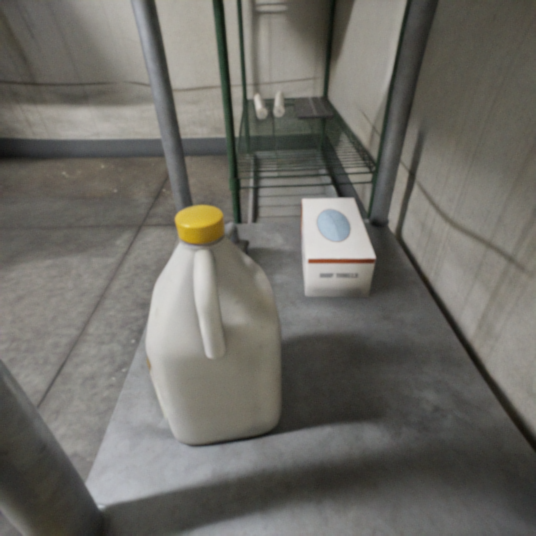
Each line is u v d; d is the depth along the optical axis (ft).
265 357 1.246
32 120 6.515
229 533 1.274
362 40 4.206
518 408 1.782
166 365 1.190
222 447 1.505
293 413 1.616
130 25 5.724
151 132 6.622
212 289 1.028
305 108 5.310
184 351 1.172
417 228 2.780
